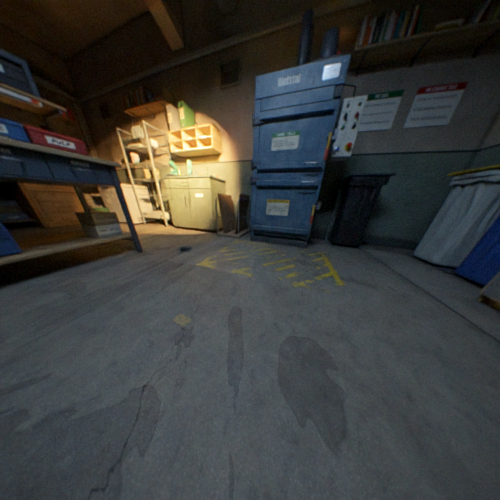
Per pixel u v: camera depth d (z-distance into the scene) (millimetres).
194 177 2029
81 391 373
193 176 2018
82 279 889
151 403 360
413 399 387
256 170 1559
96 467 265
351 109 1176
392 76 1362
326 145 1271
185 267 1108
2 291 743
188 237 2013
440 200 1609
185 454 288
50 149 752
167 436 309
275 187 1566
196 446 298
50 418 322
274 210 1674
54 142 973
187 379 413
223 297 779
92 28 1967
